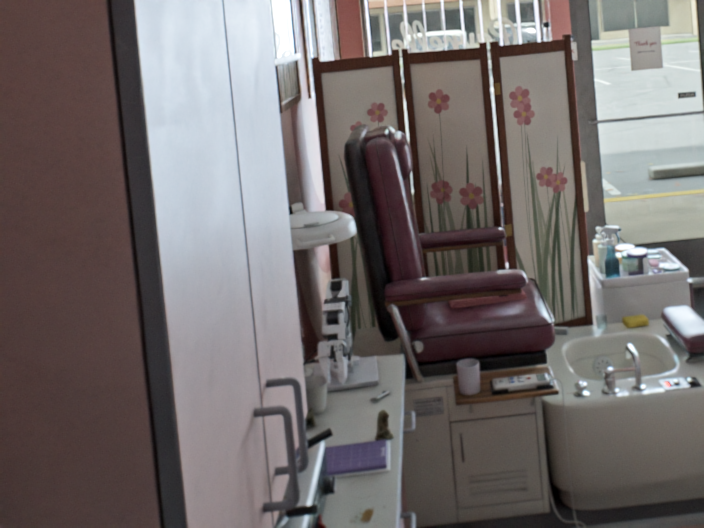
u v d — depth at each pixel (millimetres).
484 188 3679
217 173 823
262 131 1068
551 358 3272
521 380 2756
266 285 1010
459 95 3684
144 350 635
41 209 621
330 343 2158
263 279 996
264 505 893
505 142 3656
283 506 893
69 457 629
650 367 3396
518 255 3693
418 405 2904
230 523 760
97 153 622
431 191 3751
